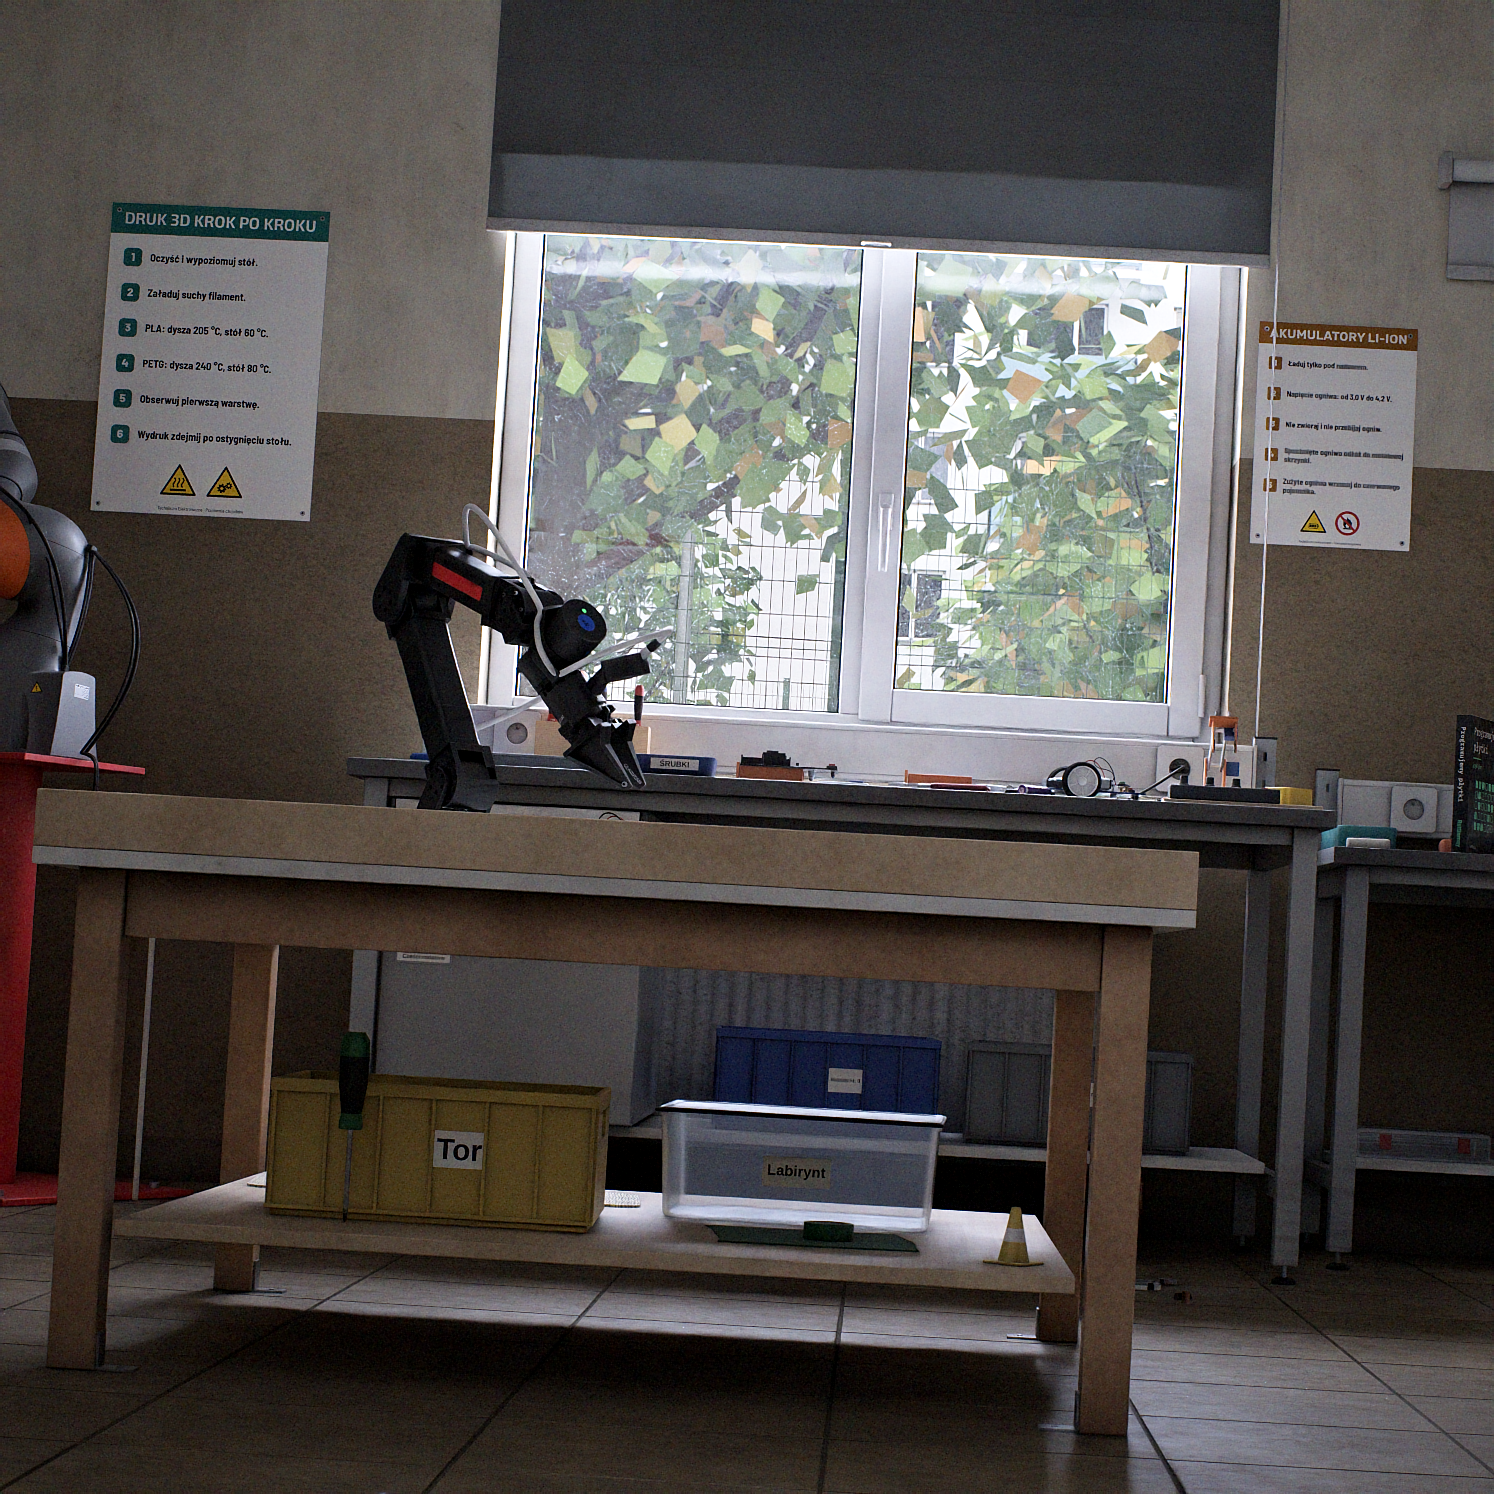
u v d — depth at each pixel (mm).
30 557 5710
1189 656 6307
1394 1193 6121
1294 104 6269
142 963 6240
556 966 5390
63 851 3435
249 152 6340
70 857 3434
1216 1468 3199
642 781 3919
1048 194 6257
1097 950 3437
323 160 6334
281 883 3474
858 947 3447
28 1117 6228
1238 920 6167
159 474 6298
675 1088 6084
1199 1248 5964
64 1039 6235
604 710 3904
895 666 6363
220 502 6290
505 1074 5381
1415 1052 6137
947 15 6290
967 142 6270
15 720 5684
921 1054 5618
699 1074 6084
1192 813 5325
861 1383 3717
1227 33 6267
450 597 4059
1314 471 6214
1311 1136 6081
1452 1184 6073
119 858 3432
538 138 6302
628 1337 4043
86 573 5801
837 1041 5612
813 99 6287
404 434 6291
